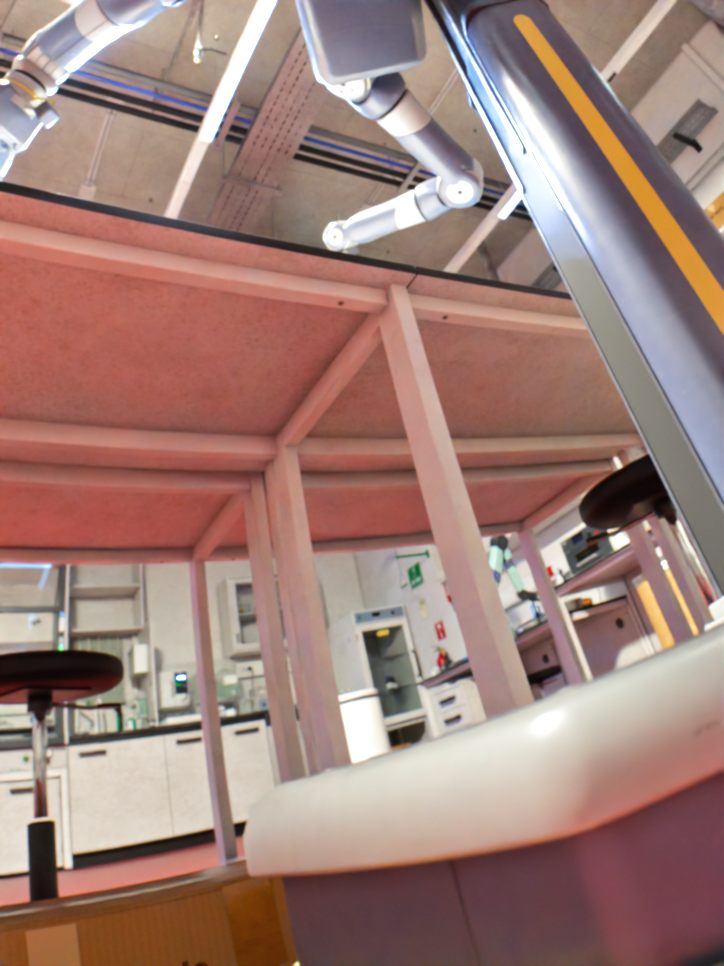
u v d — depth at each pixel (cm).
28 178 383.1
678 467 43.6
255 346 101.8
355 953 16.8
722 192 400.1
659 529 176.8
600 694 16.4
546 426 163.8
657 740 14.7
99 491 119.9
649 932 12.1
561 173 56.4
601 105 60.8
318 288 93.5
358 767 20.7
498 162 513.6
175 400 105.5
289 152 366.1
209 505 138.3
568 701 16.6
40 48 80.0
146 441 107.3
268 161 365.5
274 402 115.2
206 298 90.4
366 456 133.9
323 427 127.4
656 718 15.3
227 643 527.3
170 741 392.5
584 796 13.9
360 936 17.1
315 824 19.2
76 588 478.7
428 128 124.4
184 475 122.6
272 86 333.9
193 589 147.0
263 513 126.2
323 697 88.5
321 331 104.5
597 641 403.7
